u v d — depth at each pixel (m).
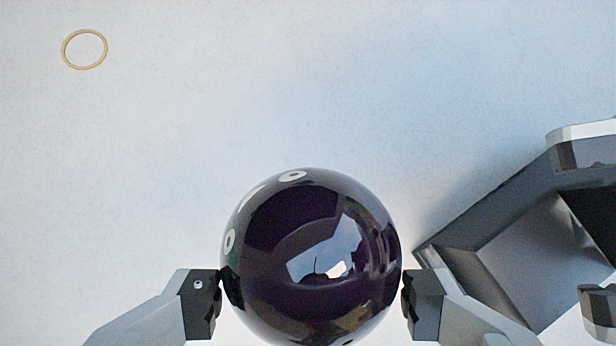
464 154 0.442
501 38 0.462
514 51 0.461
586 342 0.426
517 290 0.310
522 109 0.453
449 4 0.462
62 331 0.390
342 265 0.096
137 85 0.424
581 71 0.464
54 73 0.420
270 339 0.108
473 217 0.395
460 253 0.344
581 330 0.428
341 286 0.095
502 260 0.313
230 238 0.114
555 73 0.461
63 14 0.428
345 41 0.447
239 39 0.439
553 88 0.459
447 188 0.436
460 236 0.369
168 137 0.420
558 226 0.320
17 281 0.393
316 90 0.438
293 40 0.443
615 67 0.468
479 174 0.440
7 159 0.406
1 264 0.393
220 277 0.129
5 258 0.394
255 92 0.433
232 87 0.432
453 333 0.109
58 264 0.397
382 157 0.434
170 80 0.428
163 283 0.402
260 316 0.103
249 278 0.102
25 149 0.408
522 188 0.380
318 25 0.447
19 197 0.402
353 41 0.448
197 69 0.431
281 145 0.428
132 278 0.401
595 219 0.303
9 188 0.402
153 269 0.403
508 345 0.089
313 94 0.437
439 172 0.437
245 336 0.402
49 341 0.388
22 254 0.396
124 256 0.403
